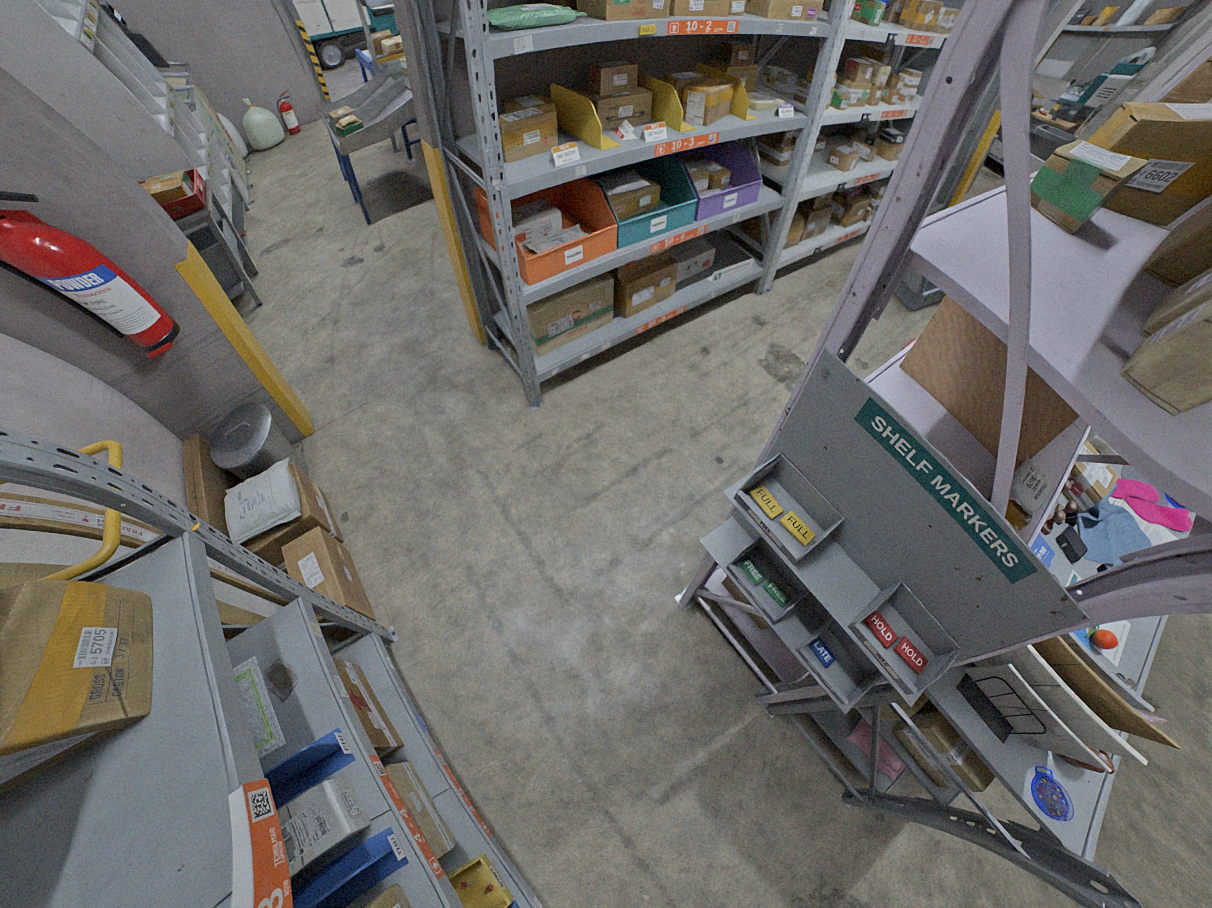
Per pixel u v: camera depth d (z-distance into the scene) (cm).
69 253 92.3
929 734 91.0
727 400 233.4
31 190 92.3
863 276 48.7
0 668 43.5
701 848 128.7
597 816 134.1
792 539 75.4
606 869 123.5
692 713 155.6
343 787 78.7
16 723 42.8
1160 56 301.1
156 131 194.2
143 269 111.5
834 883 120.4
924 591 62.3
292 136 431.7
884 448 57.6
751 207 214.9
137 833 45.8
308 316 255.4
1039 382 71.3
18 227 88.9
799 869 123.6
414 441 211.2
